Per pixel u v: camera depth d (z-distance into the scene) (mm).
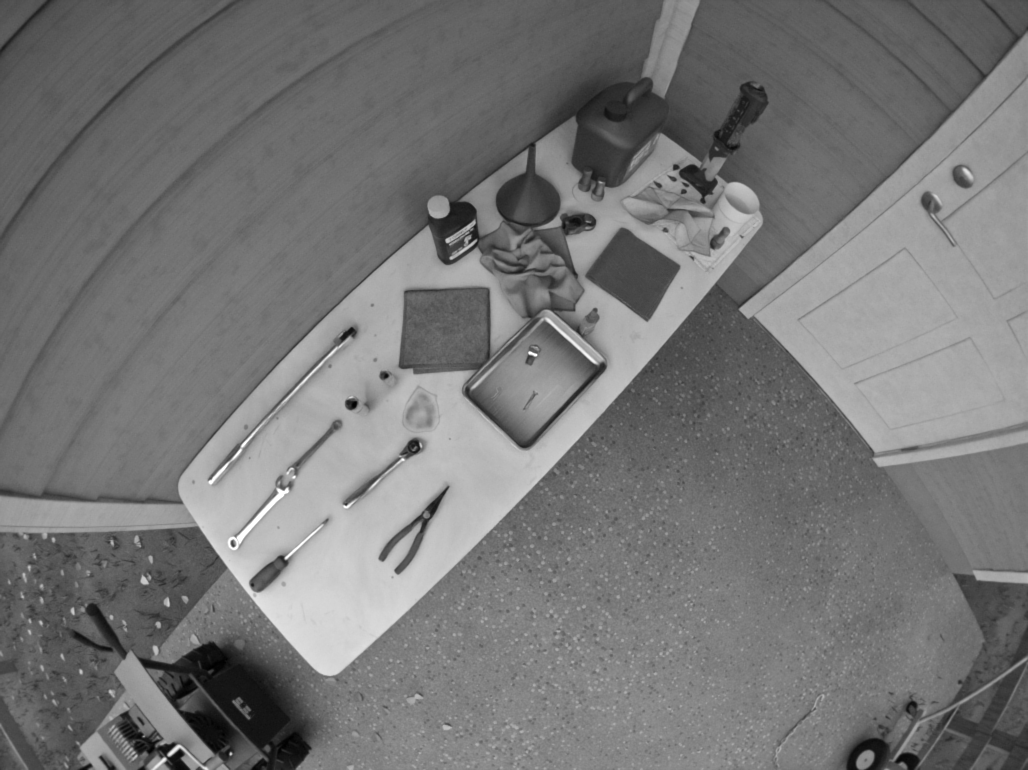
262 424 825
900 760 1092
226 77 350
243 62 351
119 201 346
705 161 879
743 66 877
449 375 866
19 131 175
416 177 789
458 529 802
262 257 626
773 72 818
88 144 266
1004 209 505
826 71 699
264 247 615
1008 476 855
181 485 810
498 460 831
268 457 828
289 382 862
